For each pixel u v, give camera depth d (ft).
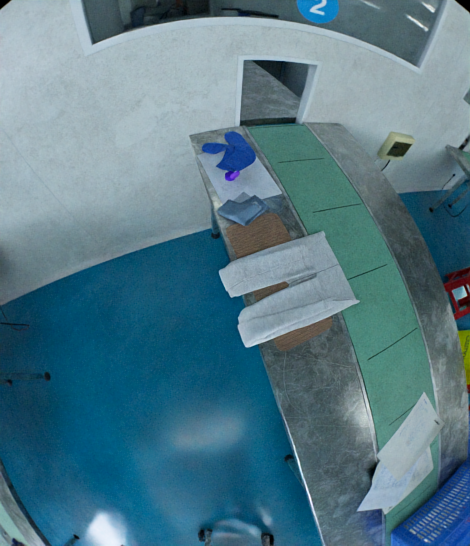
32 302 4.381
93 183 2.858
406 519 1.063
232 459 3.576
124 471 3.308
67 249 3.985
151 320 4.419
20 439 3.091
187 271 4.769
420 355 1.859
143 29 1.073
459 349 1.861
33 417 3.422
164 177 3.379
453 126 2.873
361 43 1.437
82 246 4.136
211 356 4.245
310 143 2.756
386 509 1.216
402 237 2.320
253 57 1.758
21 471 2.661
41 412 3.513
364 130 3.267
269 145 2.683
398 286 2.107
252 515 3.066
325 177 2.537
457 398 1.644
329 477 1.477
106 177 2.876
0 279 3.546
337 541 1.109
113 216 3.754
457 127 2.873
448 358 1.831
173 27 1.163
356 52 1.624
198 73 1.855
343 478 1.461
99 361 4.085
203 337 4.356
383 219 2.385
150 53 1.407
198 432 3.749
